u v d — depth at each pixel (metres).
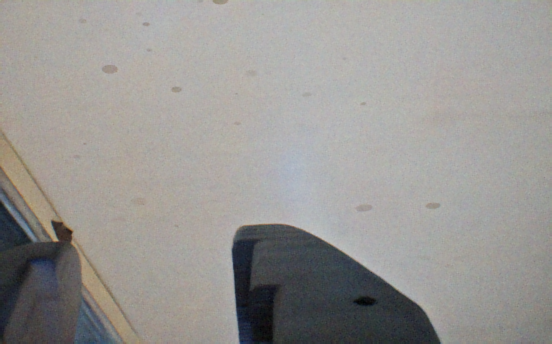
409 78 0.311
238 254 0.089
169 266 0.431
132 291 0.454
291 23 0.282
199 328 0.503
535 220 0.411
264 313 0.080
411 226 0.410
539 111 0.334
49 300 0.090
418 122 0.335
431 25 0.287
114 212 0.382
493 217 0.406
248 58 0.296
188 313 0.483
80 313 0.436
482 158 0.361
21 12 0.271
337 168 0.361
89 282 0.430
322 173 0.364
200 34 0.284
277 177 0.365
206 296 0.465
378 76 0.309
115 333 0.476
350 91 0.316
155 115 0.322
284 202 0.383
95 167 0.350
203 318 0.491
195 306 0.475
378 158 0.356
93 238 0.401
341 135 0.340
